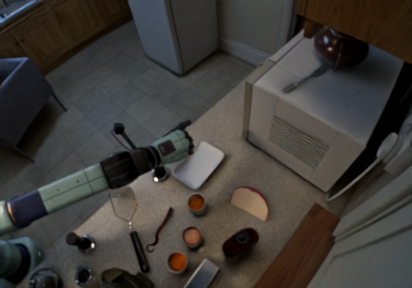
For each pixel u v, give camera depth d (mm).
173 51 2173
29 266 779
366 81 582
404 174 340
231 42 2450
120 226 727
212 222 706
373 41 320
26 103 1850
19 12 2088
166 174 801
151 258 663
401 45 290
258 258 632
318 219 605
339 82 589
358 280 312
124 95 2400
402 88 952
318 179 684
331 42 568
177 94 2316
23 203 440
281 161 771
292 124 610
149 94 2363
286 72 628
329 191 708
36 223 1705
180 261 612
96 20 2871
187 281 618
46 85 2036
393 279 226
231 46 2490
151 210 748
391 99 1140
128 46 2924
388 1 264
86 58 2906
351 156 525
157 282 624
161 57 2419
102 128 2182
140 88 2431
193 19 2087
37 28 2366
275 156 777
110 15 2969
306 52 670
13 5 2287
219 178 785
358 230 450
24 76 1781
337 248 507
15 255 736
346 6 315
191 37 2206
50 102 2506
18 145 2201
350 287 319
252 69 2408
